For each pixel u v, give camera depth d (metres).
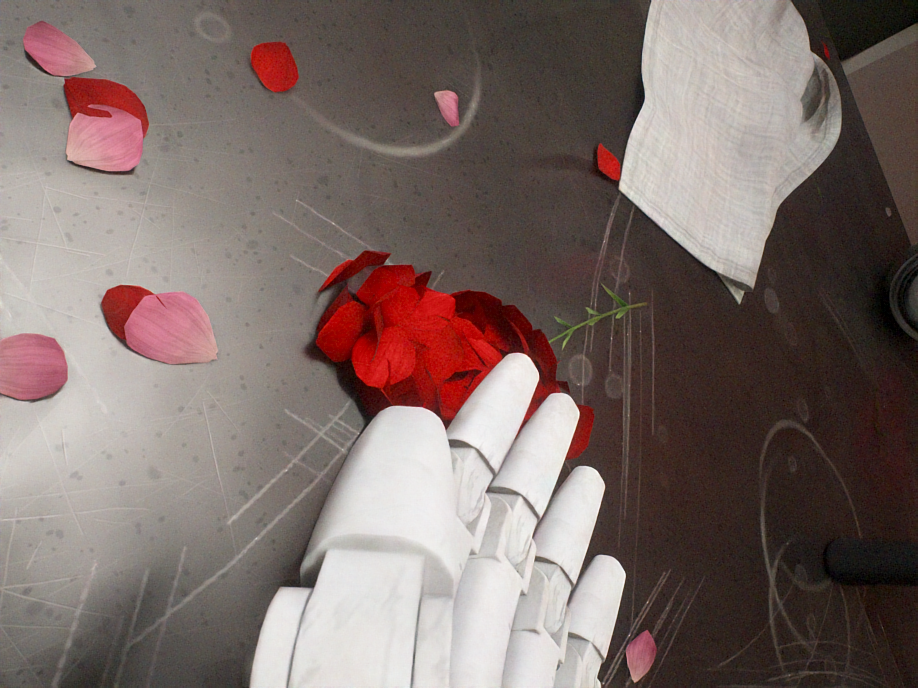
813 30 0.543
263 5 0.216
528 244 0.268
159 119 0.186
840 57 1.420
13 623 0.141
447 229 0.243
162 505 0.163
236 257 0.190
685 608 0.276
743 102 0.387
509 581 0.135
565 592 0.155
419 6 0.261
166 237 0.179
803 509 0.355
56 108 0.170
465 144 0.259
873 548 0.341
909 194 0.971
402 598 0.054
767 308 0.382
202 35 0.200
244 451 0.179
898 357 0.491
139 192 0.178
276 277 0.197
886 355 0.478
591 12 0.339
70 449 0.154
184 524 0.166
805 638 0.327
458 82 0.265
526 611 0.145
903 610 0.400
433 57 0.259
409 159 0.240
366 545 0.059
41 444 0.151
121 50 0.184
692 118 0.370
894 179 0.954
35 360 0.151
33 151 0.164
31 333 0.153
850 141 0.536
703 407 0.319
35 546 0.146
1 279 0.154
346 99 0.228
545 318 0.265
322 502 0.189
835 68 0.555
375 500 0.062
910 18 1.317
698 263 0.347
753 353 0.360
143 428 0.165
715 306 0.347
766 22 0.426
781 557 0.331
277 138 0.208
